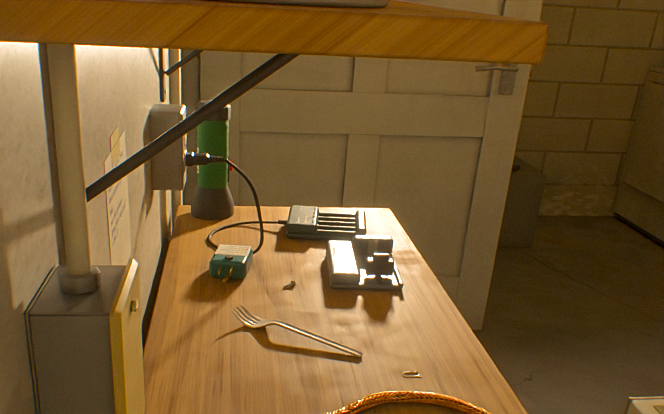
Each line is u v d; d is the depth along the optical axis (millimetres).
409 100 2050
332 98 2016
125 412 341
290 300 807
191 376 643
